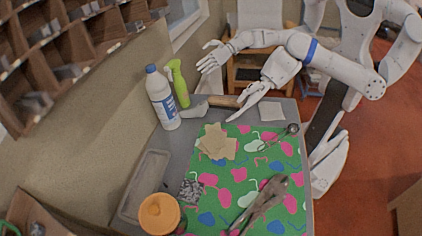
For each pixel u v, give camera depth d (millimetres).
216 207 425
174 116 617
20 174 176
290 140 552
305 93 1876
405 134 1309
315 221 1013
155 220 303
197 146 577
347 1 425
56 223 161
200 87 1106
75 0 261
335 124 766
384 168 1137
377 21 356
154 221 302
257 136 584
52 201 243
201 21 1274
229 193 450
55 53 248
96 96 388
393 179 1022
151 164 543
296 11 1821
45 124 248
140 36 544
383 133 1415
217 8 1704
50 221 161
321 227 968
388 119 1533
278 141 538
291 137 560
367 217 894
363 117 1638
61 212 260
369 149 1330
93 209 362
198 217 409
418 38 218
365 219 890
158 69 691
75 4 265
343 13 464
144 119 618
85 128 357
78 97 332
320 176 920
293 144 538
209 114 693
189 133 631
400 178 994
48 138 254
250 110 682
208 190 464
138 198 456
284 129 590
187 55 996
